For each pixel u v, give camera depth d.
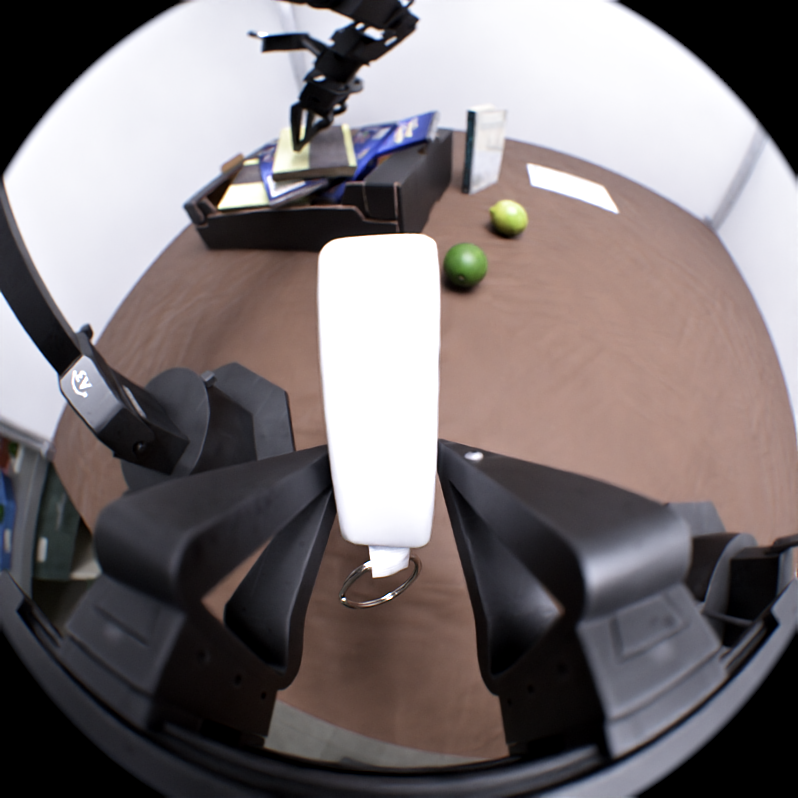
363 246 0.053
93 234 0.281
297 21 0.280
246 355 0.311
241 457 0.224
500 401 0.266
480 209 0.400
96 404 0.102
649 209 0.436
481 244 0.359
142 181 0.326
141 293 0.411
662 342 0.280
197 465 0.178
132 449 0.132
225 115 0.404
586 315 0.301
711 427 0.228
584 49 0.219
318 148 0.283
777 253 0.194
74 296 0.294
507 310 0.309
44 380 0.266
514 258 0.345
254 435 0.260
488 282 0.328
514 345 0.289
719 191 0.329
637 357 0.274
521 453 0.245
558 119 0.472
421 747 0.135
